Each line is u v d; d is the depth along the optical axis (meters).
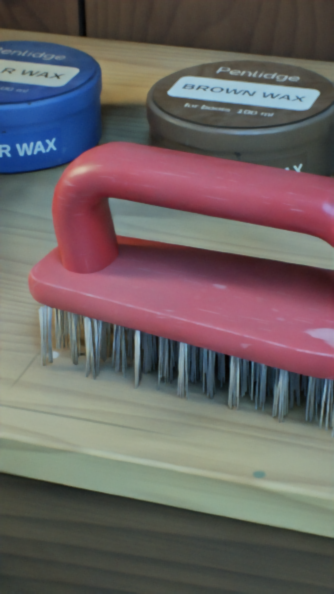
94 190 0.559
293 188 0.529
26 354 0.599
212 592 0.560
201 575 0.558
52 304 0.577
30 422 0.557
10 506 0.574
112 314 0.564
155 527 0.555
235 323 0.544
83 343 0.605
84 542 0.570
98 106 0.768
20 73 0.762
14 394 0.574
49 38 0.915
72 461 0.546
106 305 0.564
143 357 0.595
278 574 0.546
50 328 0.584
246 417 0.557
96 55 0.888
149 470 0.536
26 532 0.578
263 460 0.534
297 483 0.521
